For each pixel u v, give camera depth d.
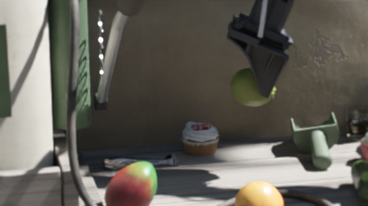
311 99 1.632
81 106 1.293
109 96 1.536
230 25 1.321
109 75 1.224
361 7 1.613
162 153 1.514
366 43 1.632
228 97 1.591
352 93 1.650
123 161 1.418
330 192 1.308
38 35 1.183
